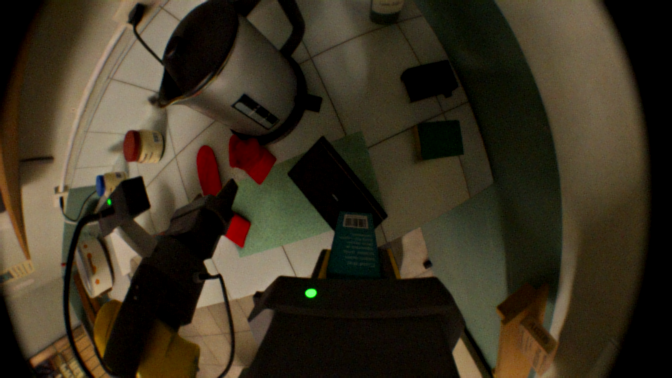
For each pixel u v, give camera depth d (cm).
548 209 17.5
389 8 26.2
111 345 6.8
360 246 17.1
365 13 31.8
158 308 14.0
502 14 12.9
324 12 32.9
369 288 9.2
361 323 7.5
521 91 16.9
